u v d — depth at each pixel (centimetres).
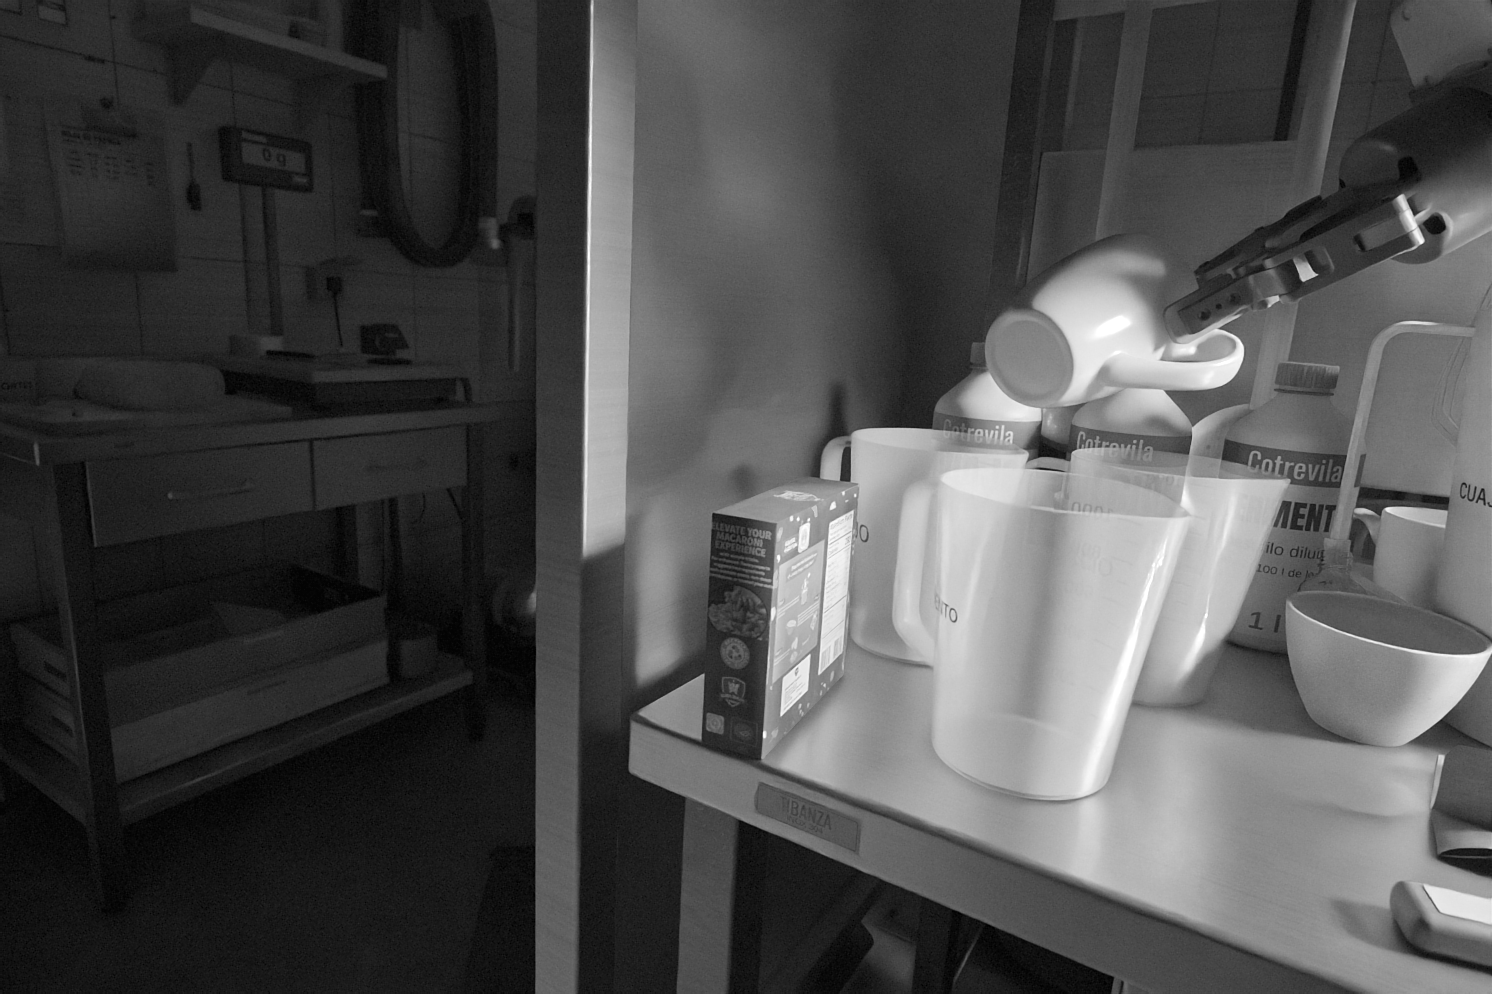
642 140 53.7
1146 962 35.4
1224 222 84.3
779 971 93.2
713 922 51.6
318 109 212.7
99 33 180.2
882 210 85.0
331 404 192.9
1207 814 42.1
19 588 184.2
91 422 141.3
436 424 193.3
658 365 58.7
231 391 199.9
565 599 51.2
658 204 56.0
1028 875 37.6
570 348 47.9
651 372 58.2
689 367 61.8
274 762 176.6
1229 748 49.1
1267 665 62.1
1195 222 85.6
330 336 234.3
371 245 240.2
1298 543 62.3
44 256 178.5
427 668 214.1
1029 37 82.5
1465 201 40.7
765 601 43.1
